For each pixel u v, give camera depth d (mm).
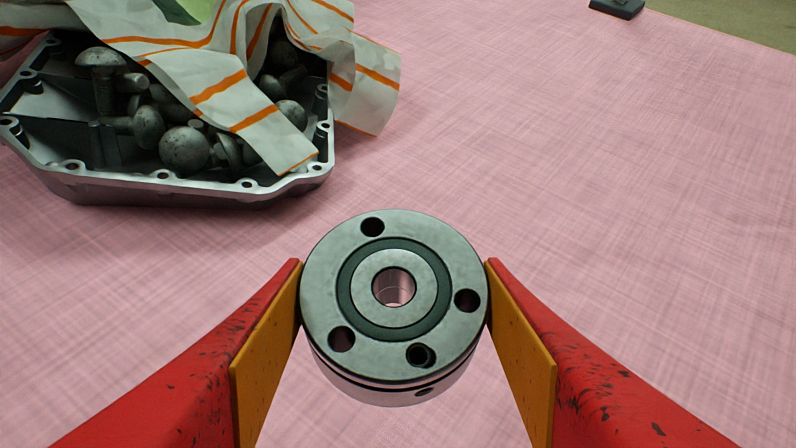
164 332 312
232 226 379
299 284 155
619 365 94
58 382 284
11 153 410
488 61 606
